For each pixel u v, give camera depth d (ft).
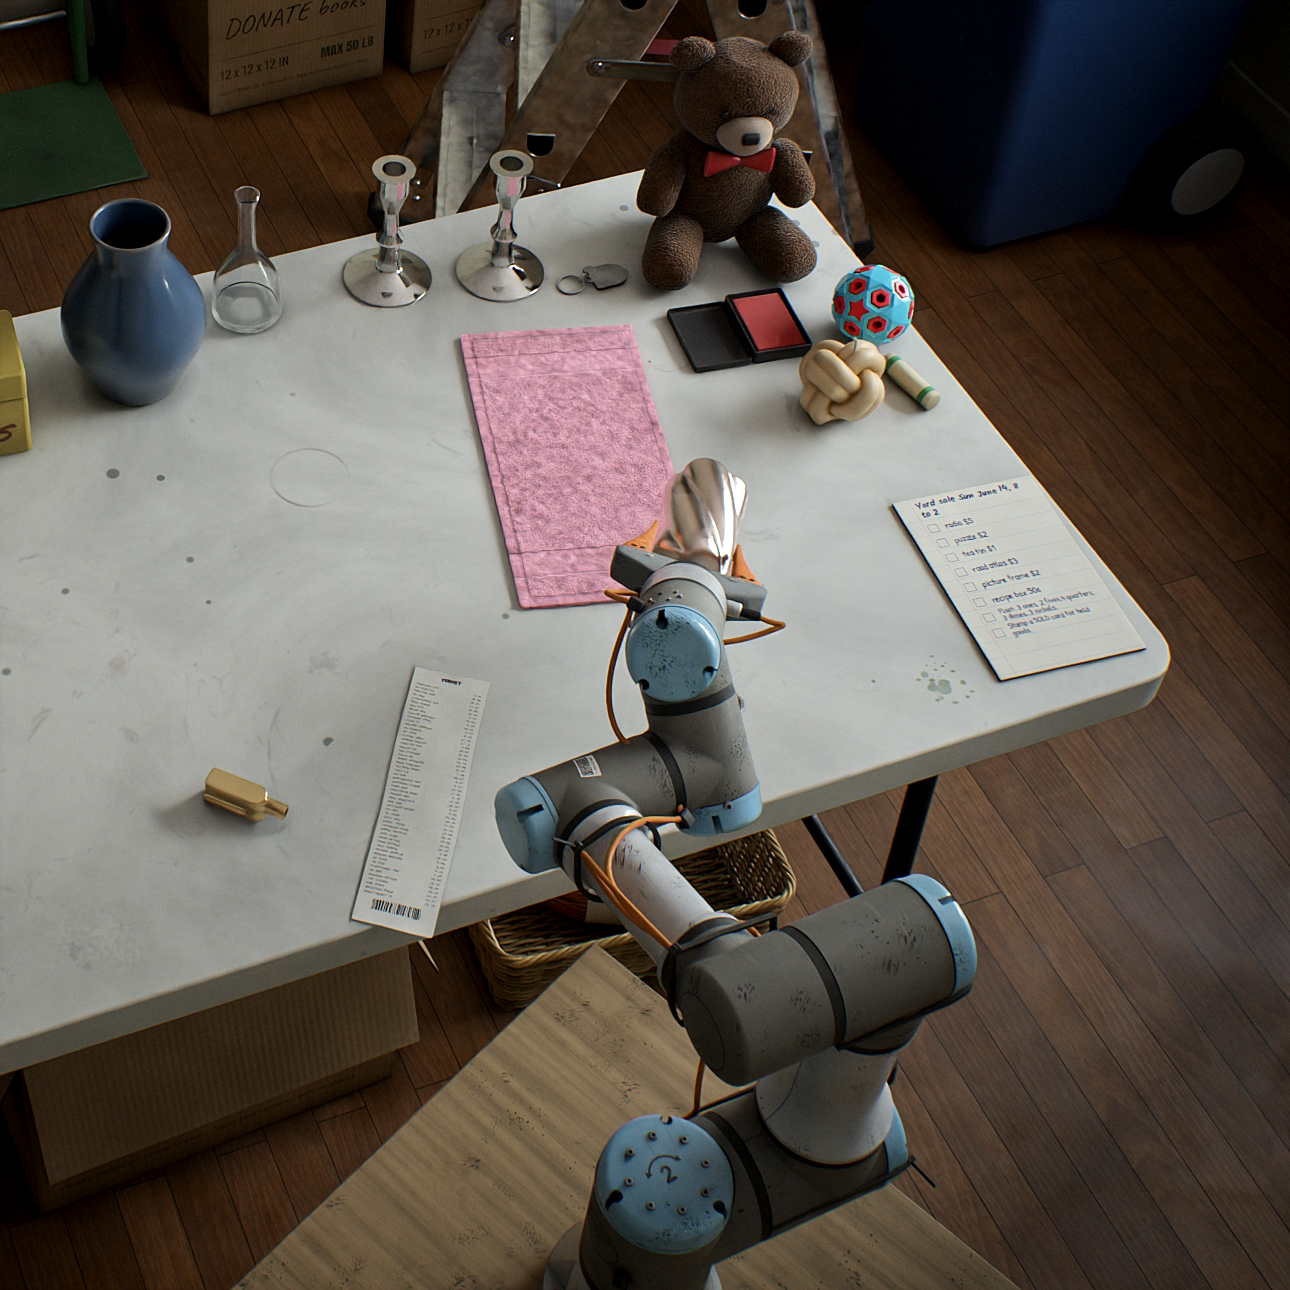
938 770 6.337
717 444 7.035
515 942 8.563
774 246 7.442
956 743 6.266
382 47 12.171
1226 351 10.892
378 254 7.477
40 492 6.855
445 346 7.322
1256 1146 8.055
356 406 7.127
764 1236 5.020
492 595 6.600
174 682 6.363
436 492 6.878
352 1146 8.007
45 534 6.739
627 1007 5.966
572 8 9.785
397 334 7.358
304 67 12.051
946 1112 8.129
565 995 5.988
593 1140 5.705
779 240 7.438
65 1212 7.824
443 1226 5.543
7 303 11.006
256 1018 7.393
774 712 6.320
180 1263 7.705
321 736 6.241
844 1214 5.579
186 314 6.884
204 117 12.030
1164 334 10.968
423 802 6.088
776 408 7.147
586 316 7.429
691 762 5.056
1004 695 6.372
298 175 11.708
